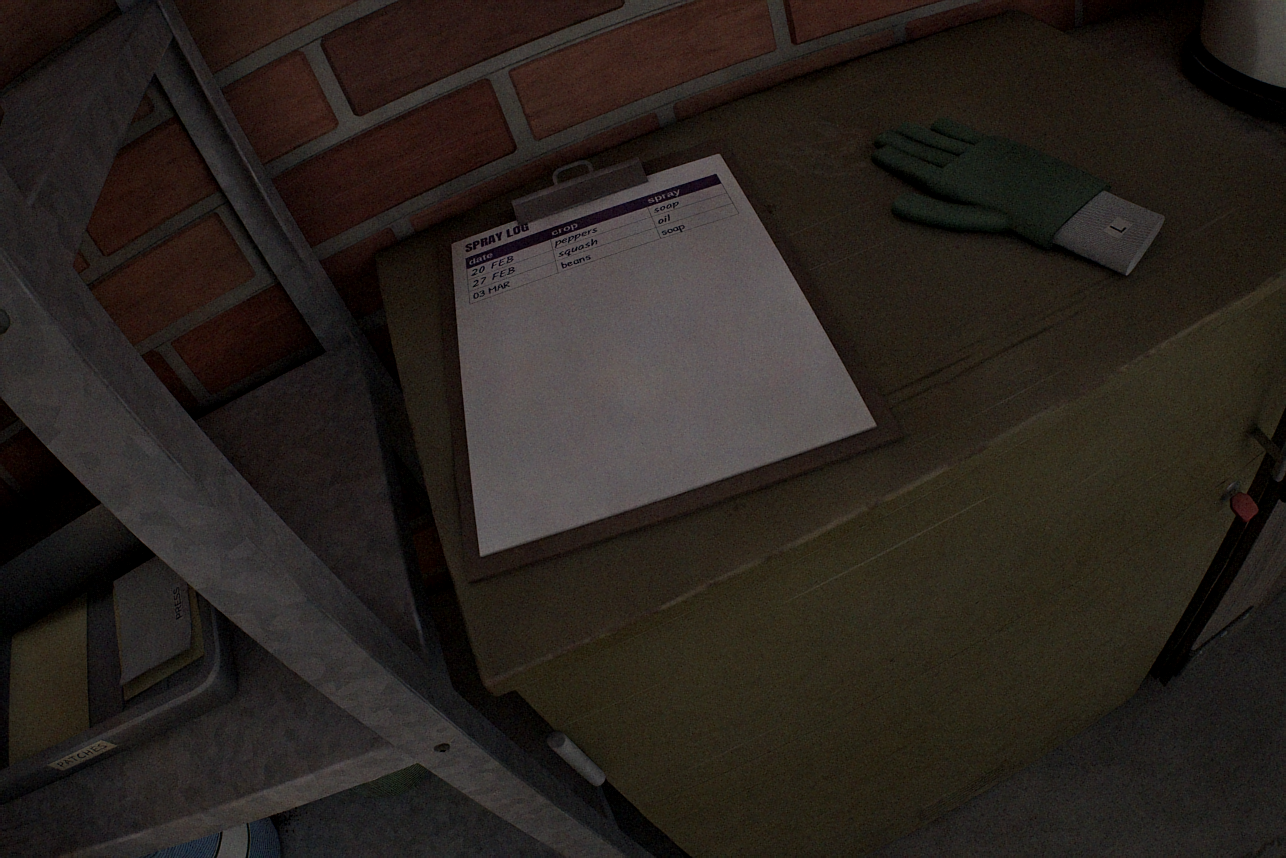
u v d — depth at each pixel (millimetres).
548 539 434
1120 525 574
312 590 346
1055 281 472
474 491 465
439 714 430
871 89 657
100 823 434
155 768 458
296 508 582
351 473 591
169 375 660
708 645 445
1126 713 1110
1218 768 1001
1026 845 1029
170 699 432
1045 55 646
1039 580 572
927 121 609
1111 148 544
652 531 427
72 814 442
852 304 498
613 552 424
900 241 525
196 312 639
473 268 604
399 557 531
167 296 615
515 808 544
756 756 586
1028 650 673
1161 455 525
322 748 449
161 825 429
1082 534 551
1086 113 578
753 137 643
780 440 439
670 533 423
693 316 515
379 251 671
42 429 235
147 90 506
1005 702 756
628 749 500
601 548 427
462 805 773
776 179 598
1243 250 451
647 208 601
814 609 462
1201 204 486
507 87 621
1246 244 453
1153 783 1025
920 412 435
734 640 452
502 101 627
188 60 466
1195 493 608
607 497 441
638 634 405
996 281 483
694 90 680
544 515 443
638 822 1088
